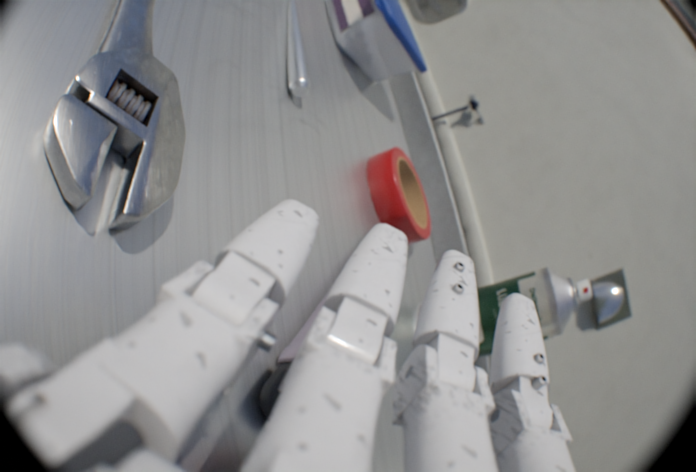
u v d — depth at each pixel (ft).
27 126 0.250
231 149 0.559
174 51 0.489
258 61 0.710
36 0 0.252
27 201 0.241
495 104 2.853
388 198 1.002
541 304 0.873
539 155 2.579
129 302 0.324
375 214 1.017
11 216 0.220
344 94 1.108
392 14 1.080
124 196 0.318
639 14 2.207
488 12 3.064
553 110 2.581
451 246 1.434
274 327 0.519
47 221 0.259
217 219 0.488
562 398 2.032
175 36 0.497
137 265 0.350
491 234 2.646
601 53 2.410
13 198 0.226
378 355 0.183
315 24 1.093
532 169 2.587
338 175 0.883
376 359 0.182
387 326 0.215
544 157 2.555
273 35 0.806
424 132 1.611
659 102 2.060
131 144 0.351
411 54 1.250
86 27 0.334
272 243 0.207
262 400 0.419
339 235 0.793
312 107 0.873
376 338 0.191
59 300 0.249
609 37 2.379
